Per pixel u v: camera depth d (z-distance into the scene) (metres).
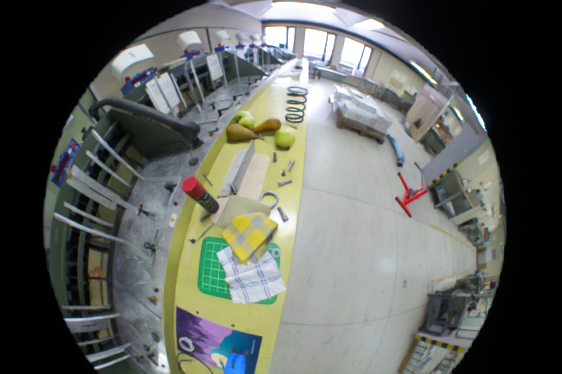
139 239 0.303
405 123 2.057
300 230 1.179
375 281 1.025
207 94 0.915
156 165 0.395
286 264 0.351
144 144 0.359
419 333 0.629
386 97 2.638
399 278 1.011
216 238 0.367
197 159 0.374
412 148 1.785
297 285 1.043
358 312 0.942
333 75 2.765
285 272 0.345
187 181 0.256
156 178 0.365
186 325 0.284
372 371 0.622
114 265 0.264
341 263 1.091
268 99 0.625
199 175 0.385
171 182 0.362
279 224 0.383
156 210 0.333
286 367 0.779
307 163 1.399
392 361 0.612
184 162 0.387
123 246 0.292
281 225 0.382
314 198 1.270
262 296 0.317
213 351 0.261
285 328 0.926
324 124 1.672
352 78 2.601
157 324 0.225
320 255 1.115
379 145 1.614
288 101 0.453
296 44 1.676
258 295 0.318
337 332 0.892
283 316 0.962
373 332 0.847
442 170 0.938
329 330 0.905
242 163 0.376
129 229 0.312
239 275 0.305
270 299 0.321
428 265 1.015
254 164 0.443
